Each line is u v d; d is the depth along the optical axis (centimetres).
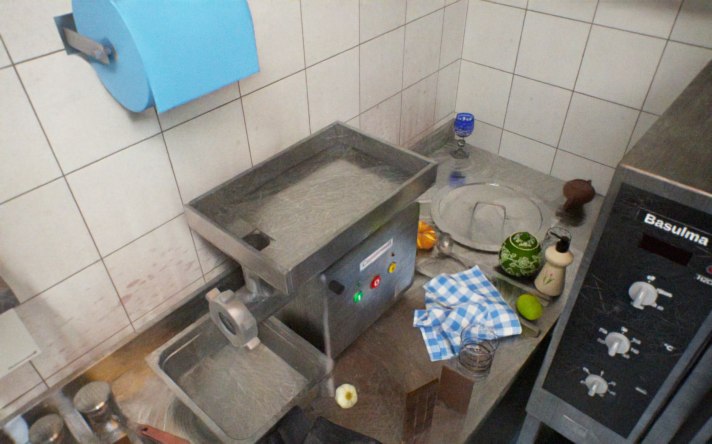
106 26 72.5
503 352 121.0
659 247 85.3
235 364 119.6
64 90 84.6
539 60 159.2
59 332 103.7
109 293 108.8
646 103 144.8
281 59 117.0
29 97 81.1
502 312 126.5
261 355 121.4
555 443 173.1
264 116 120.6
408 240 119.8
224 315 101.7
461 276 139.6
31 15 76.6
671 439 97.8
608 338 100.6
